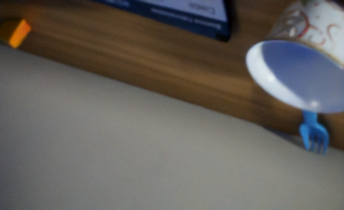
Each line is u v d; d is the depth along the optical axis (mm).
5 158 922
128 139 908
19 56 998
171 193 863
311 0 620
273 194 842
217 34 754
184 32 795
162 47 838
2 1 911
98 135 917
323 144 859
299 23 606
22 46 987
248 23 733
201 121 904
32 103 957
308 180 843
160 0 747
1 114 956
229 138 886
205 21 743
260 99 838
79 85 959
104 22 848
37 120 943
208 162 875
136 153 896
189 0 726
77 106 944
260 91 825
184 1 731
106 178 886
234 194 849
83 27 878
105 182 884
